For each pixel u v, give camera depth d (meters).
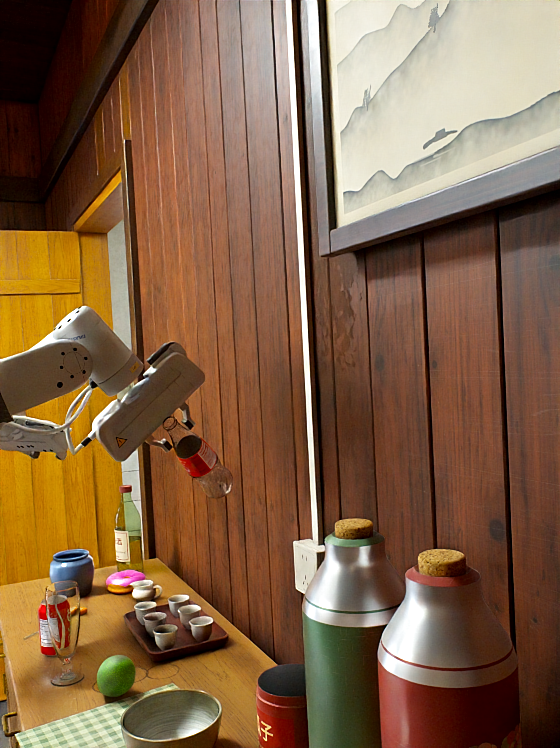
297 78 1.161
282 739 0.962
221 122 1.496
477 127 0.741
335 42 0.987
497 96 0.712
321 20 1.003
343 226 0.977
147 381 1.109
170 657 1.369
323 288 1.140
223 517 1.640
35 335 3.033
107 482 3.184
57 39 3.255
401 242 0.939
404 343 0.947
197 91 1.617
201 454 1.153
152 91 1.944
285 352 1.286
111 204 2.608
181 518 1.952
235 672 1.303
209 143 1.569
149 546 2.229
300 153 1.165
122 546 1.906
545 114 0.658
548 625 0.746
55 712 1.187
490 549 0.820
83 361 0.964
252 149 1.361
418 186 0.838
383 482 1.016
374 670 0.748
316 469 1.185
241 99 1.393
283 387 1.303
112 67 2.241
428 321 0.898
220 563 1.679
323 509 1.190
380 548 0.786
